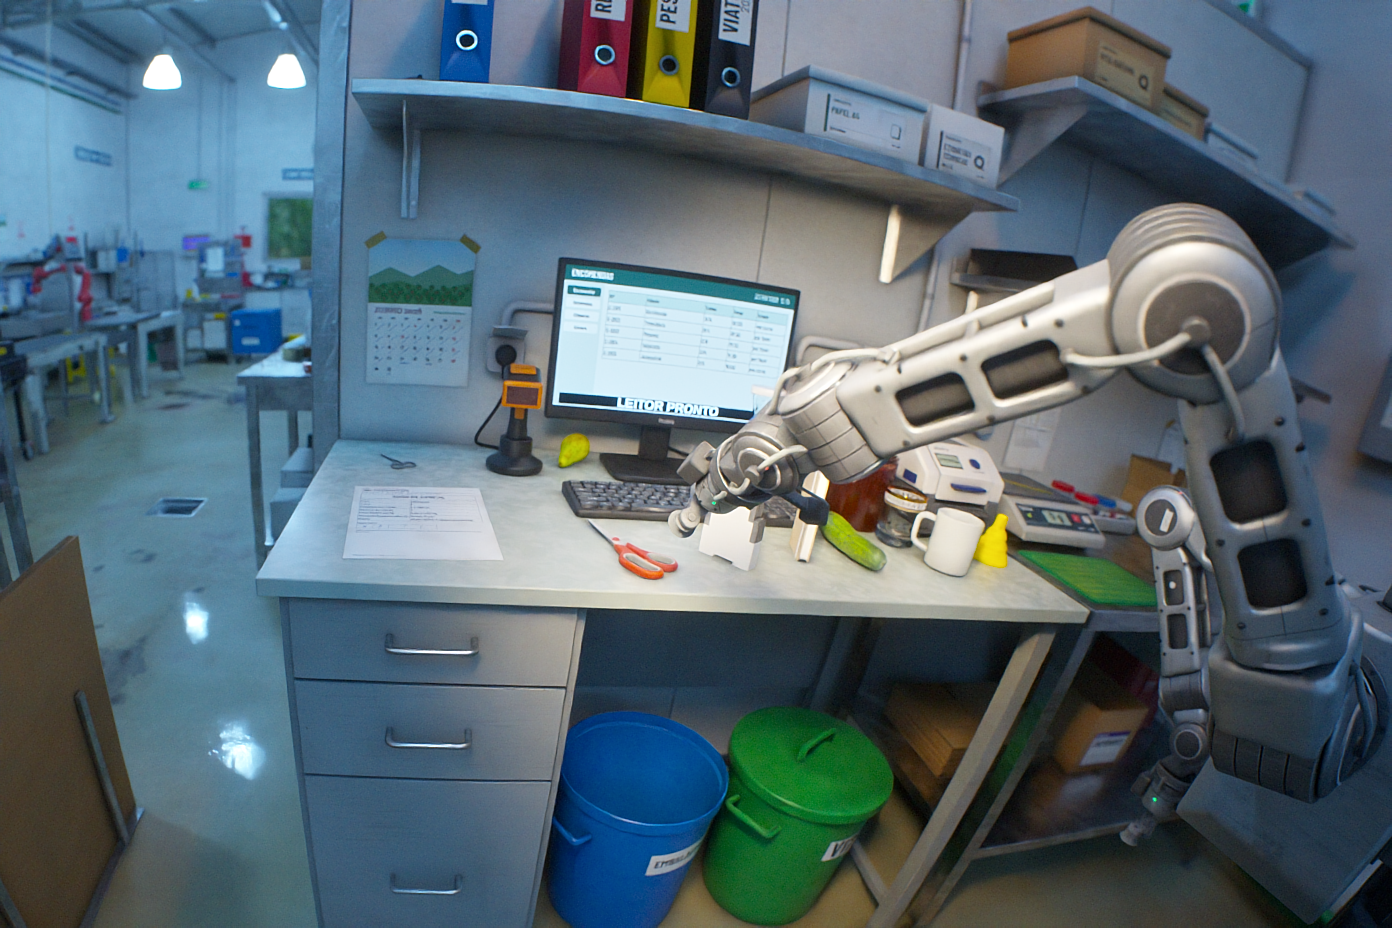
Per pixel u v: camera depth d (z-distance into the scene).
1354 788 0.310
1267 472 0.258
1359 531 1.040
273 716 1.983
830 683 1.694
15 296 6.511
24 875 1.048
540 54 1.085
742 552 0.927
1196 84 1.017
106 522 3.244
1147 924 1.276
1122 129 0.928
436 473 1.230
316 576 0.825
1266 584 0.286
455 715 0.943
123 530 3.162
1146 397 1.420
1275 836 0.371
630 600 0.850
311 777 0.986
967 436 1.470
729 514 0.928
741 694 1.790
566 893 1.359
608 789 1.535
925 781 1.409
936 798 1.355
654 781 1.498
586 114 0.933
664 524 1.073
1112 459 1.506
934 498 1.094
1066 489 1.404
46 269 7.127
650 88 0.881
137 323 5.740
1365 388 0.995
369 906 1.133
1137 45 0.796
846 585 0.912
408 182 1.114
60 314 6.598
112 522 3.248
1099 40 0.804
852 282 1.301
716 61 0.859
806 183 1.204
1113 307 0.274
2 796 0.993
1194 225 0.226
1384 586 0.974
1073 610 0.902
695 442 1.462
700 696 1.784
